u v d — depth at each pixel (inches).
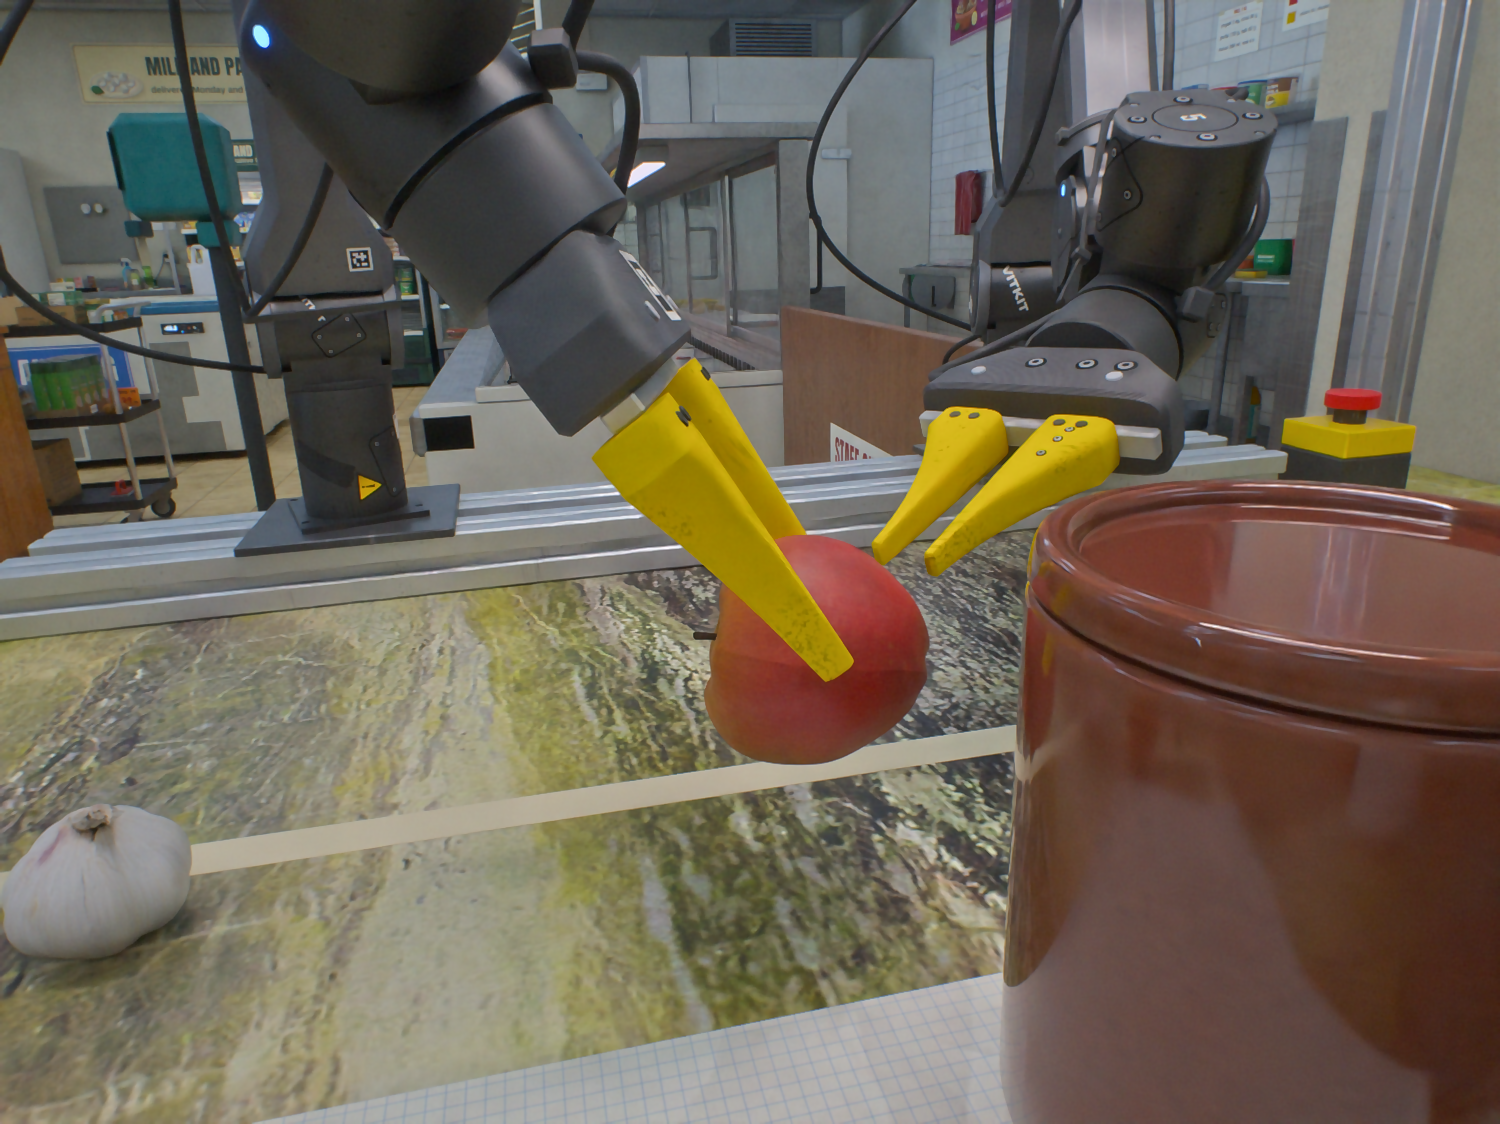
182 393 212.12
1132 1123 7.42
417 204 9.10
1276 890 6.20
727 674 10.38
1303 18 152.22
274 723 18.04
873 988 11.17
